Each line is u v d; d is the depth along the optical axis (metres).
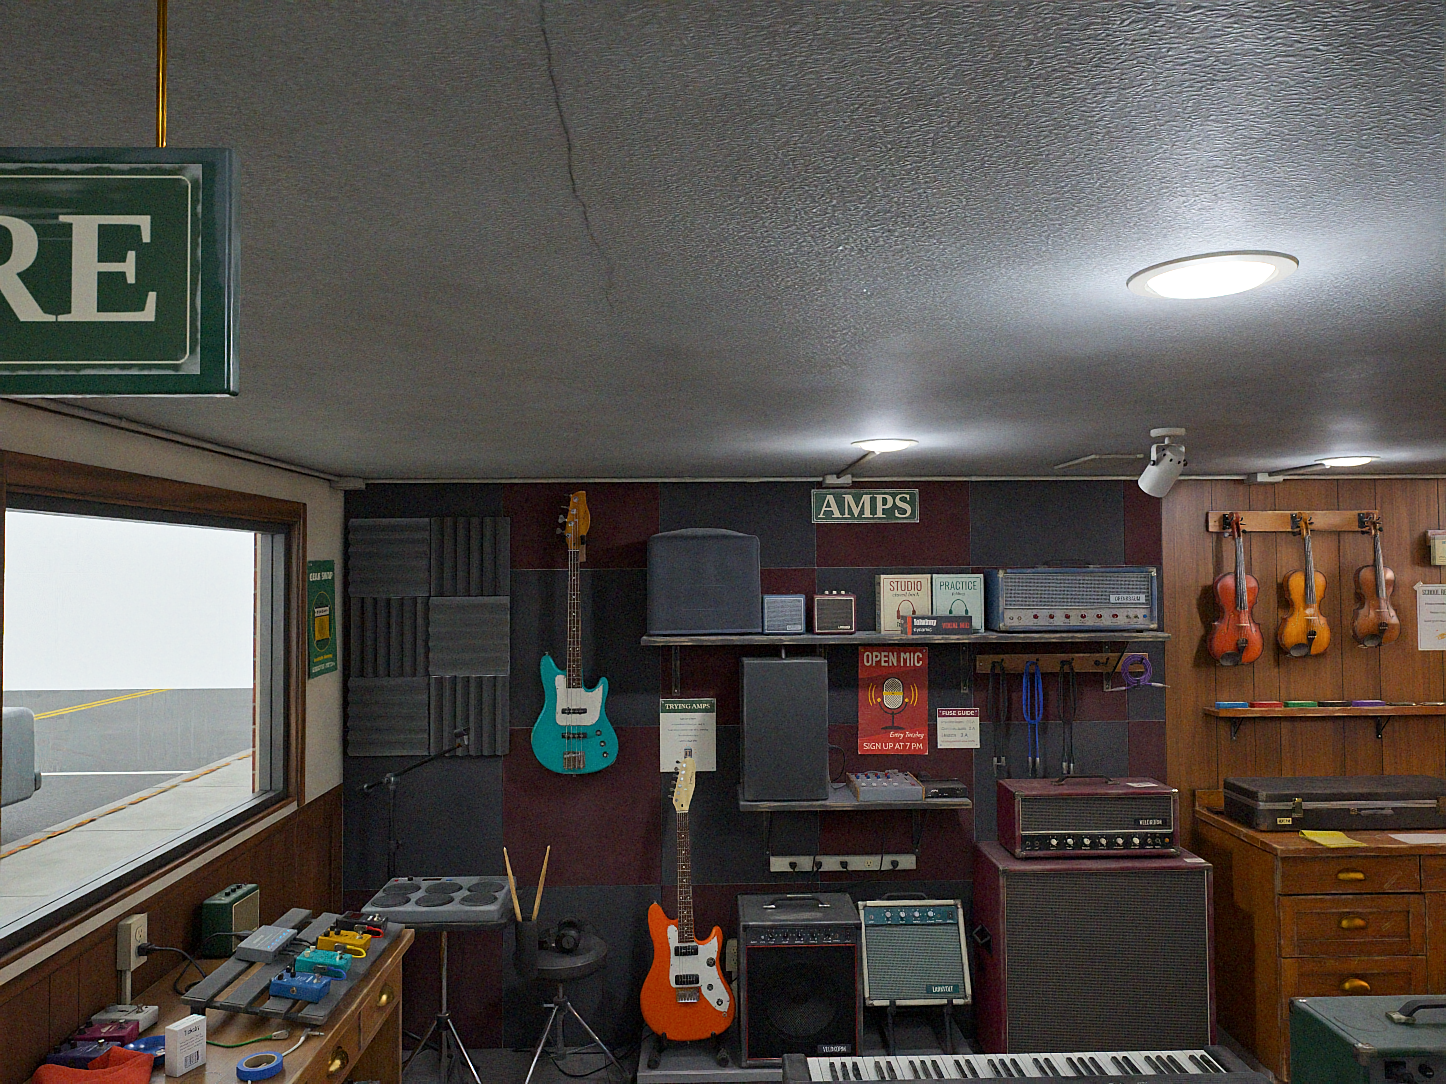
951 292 1.342
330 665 3.782
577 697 3.846
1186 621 4.033
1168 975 3.511
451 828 3.930
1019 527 4.027
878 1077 2.068
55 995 2.165
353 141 0.861
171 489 2.638
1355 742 4.035
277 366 1.787
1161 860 3.565
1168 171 0.939
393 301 1.367
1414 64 0.742
